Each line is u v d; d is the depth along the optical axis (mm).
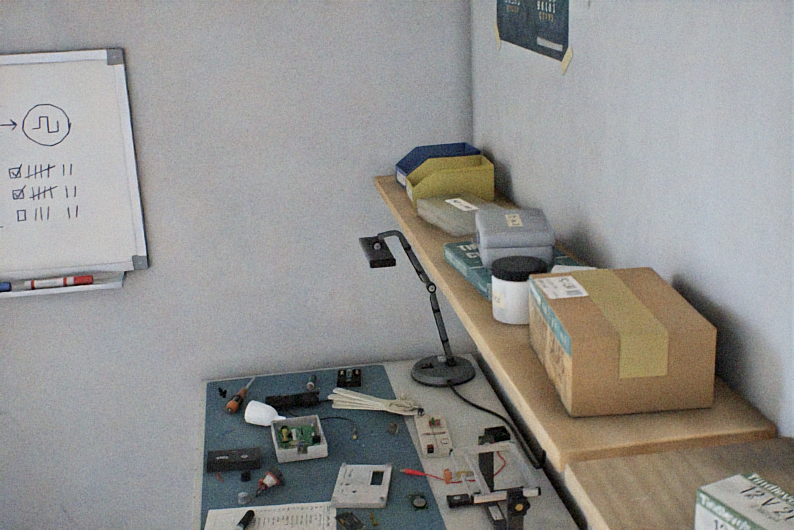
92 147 2038
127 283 2141
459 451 1624
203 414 2045
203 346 2208
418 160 2073
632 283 1144
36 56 1968
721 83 1036
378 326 2260
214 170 2102
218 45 2032
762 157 967
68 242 2084
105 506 2279
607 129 1370
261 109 2082
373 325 2258
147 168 2079
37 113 2002
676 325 1015
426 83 2121
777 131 936
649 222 1255
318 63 2074
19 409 2182
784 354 959
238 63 2048
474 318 1302
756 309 1005
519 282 1256
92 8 1974
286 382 2175
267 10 2028
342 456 1846
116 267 2111
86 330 2156
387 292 2241
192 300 2174
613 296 1104
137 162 2072
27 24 1963
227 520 1653
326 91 2093
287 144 2111
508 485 1726
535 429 1024
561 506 1655
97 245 2096
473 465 1571
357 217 2180
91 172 2051
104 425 2223
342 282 2217
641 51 1232
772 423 994
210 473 1807
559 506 1655
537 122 1690
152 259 2135
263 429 1965
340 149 2132
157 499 2294
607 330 1010
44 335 2144
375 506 1668
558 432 990
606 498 870
